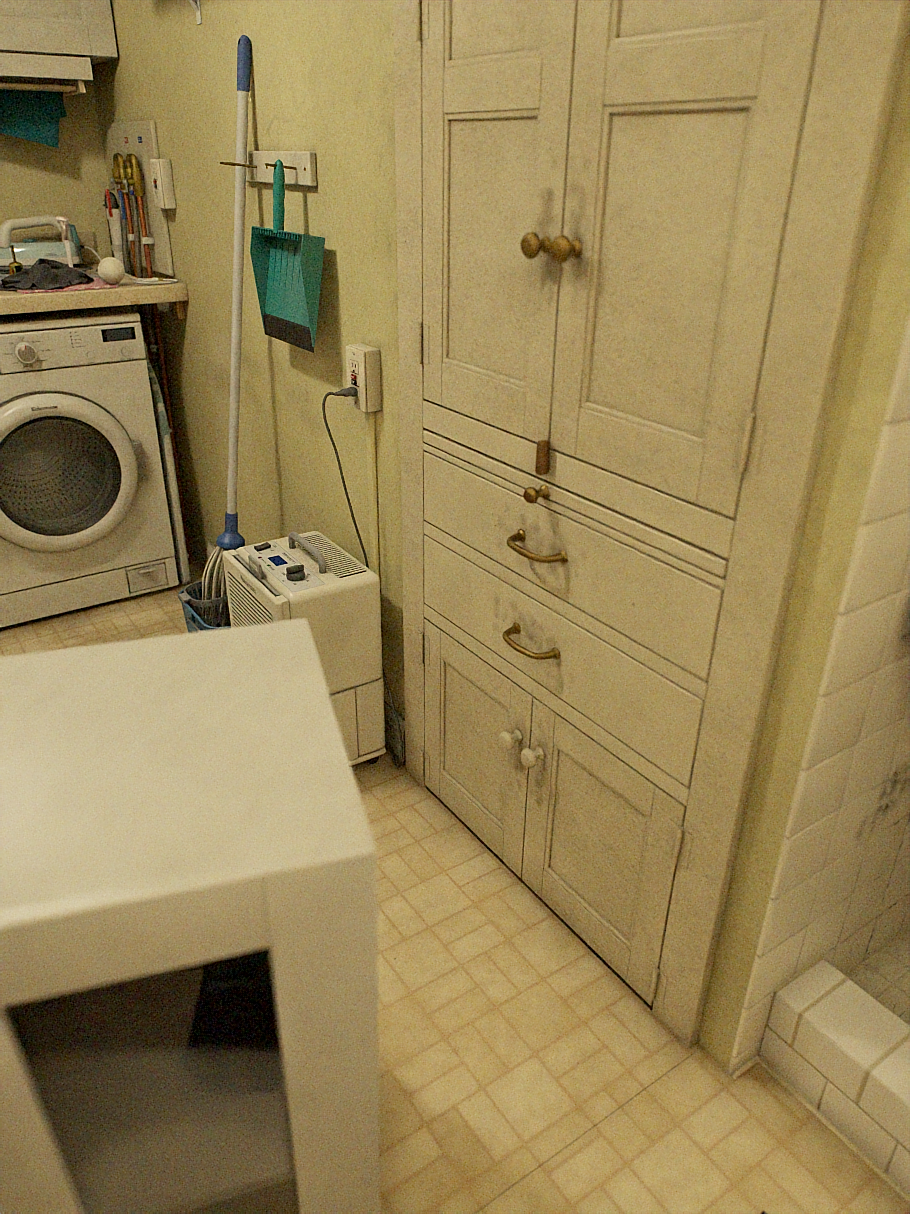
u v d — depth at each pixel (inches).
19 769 29.89
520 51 45.34
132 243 103.72
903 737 47.66
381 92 57.35
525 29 44.80
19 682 33.85
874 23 30.68
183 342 102.38
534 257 46.55
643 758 51.15
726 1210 46.27
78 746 30.96
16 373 91.40
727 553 42.10
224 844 27.46
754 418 38.83
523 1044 54.79
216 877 26.30
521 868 66.26
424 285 57.44
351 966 30.05
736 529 41.27
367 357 65.32
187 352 102.10
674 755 48.81
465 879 67.22
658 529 45.88
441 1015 56.58
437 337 57.71
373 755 78.06
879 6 30.41
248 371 88.18
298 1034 31.22
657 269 41.67
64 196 108.77
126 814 28.36
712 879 48.79
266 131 72.02
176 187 91.84
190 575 114.97
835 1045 48.54
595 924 59.73
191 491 114.62
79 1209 33.22
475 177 50.96
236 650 36.16
